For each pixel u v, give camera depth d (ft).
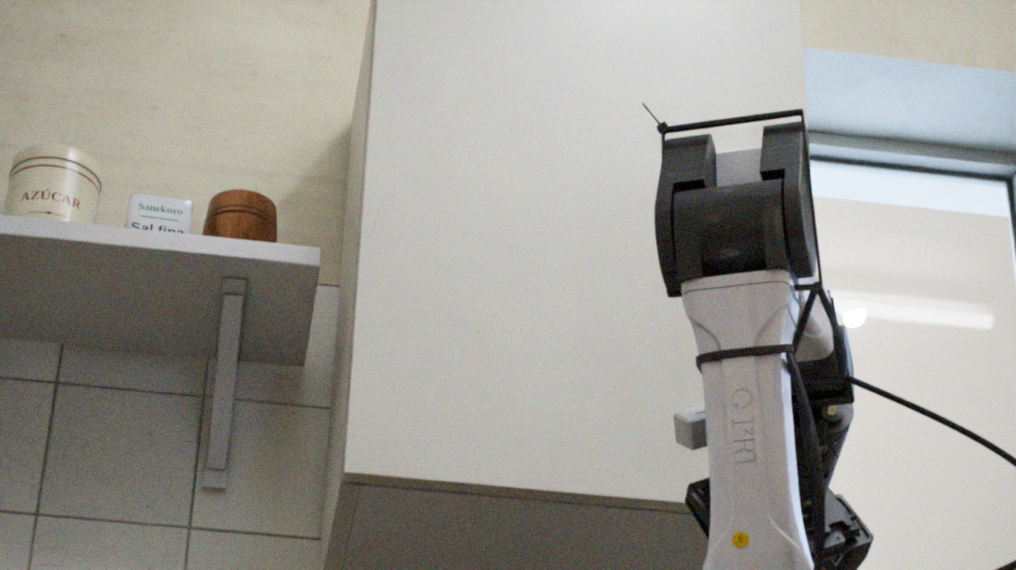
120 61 8.250
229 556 7.274
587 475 6.510
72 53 8.235
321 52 8.415
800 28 7.540
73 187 7.290
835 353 5.164
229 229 7.324
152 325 7.428
